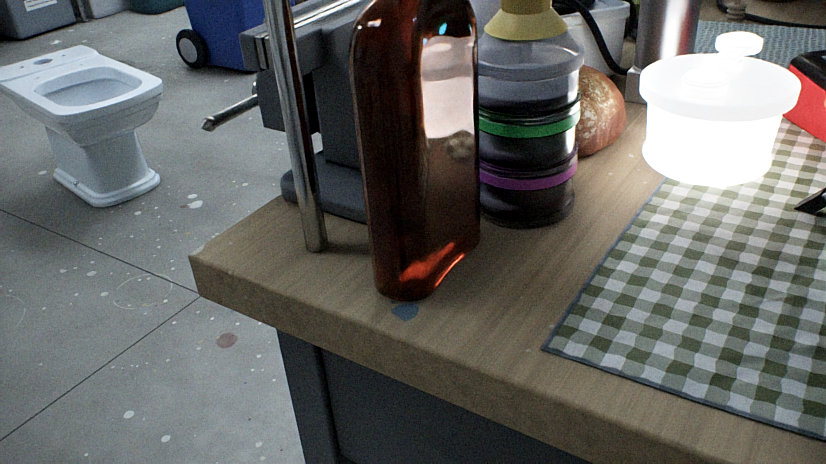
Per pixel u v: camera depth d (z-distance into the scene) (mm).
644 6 637
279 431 1551
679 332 402
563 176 490
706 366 378
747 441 336
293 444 1517
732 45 573
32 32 4314
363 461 579
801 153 567
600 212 515
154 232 2296
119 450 1536
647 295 431
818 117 578
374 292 453
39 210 2474
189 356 1778
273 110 587
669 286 437
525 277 456
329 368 539
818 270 439
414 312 434
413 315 431
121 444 1550
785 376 368
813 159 557
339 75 525
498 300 438
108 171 2440
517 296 440
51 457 1533
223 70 3584
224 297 505
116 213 2419
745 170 523
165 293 2010
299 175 464
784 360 378
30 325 1928
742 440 337
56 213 2447
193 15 3486
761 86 510
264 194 2461
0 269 2173
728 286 433
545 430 384
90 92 2558
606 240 485
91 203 2467
